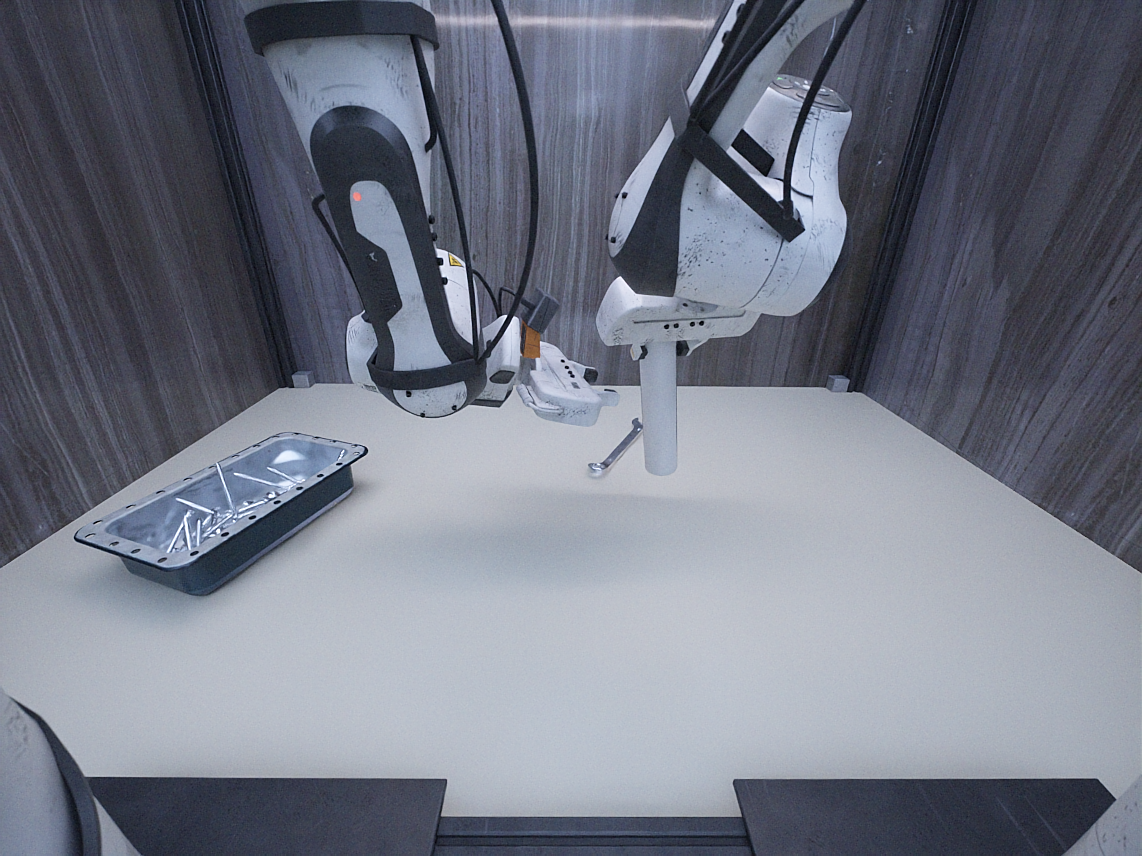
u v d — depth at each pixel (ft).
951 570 2.147
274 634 1.796
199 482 2.297
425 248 1.114
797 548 2.276
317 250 3.777
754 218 1.087
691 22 3.159
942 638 1.808
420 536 2.332
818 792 1.219
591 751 1.423
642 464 2.997
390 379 1.349
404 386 1.352
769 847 1.114
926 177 3.445
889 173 3.552
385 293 1.169
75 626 1.818
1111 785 1.348
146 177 2.820
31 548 2.221
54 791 0.585
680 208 1.049
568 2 3.112
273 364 4.055
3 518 2.110
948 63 3.179
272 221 3.683
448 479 2.813
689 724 1.500
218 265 3.414
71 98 2.385
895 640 1.798
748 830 1.145
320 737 1.452
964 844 1.121
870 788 1.229
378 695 1.578
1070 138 2.455
